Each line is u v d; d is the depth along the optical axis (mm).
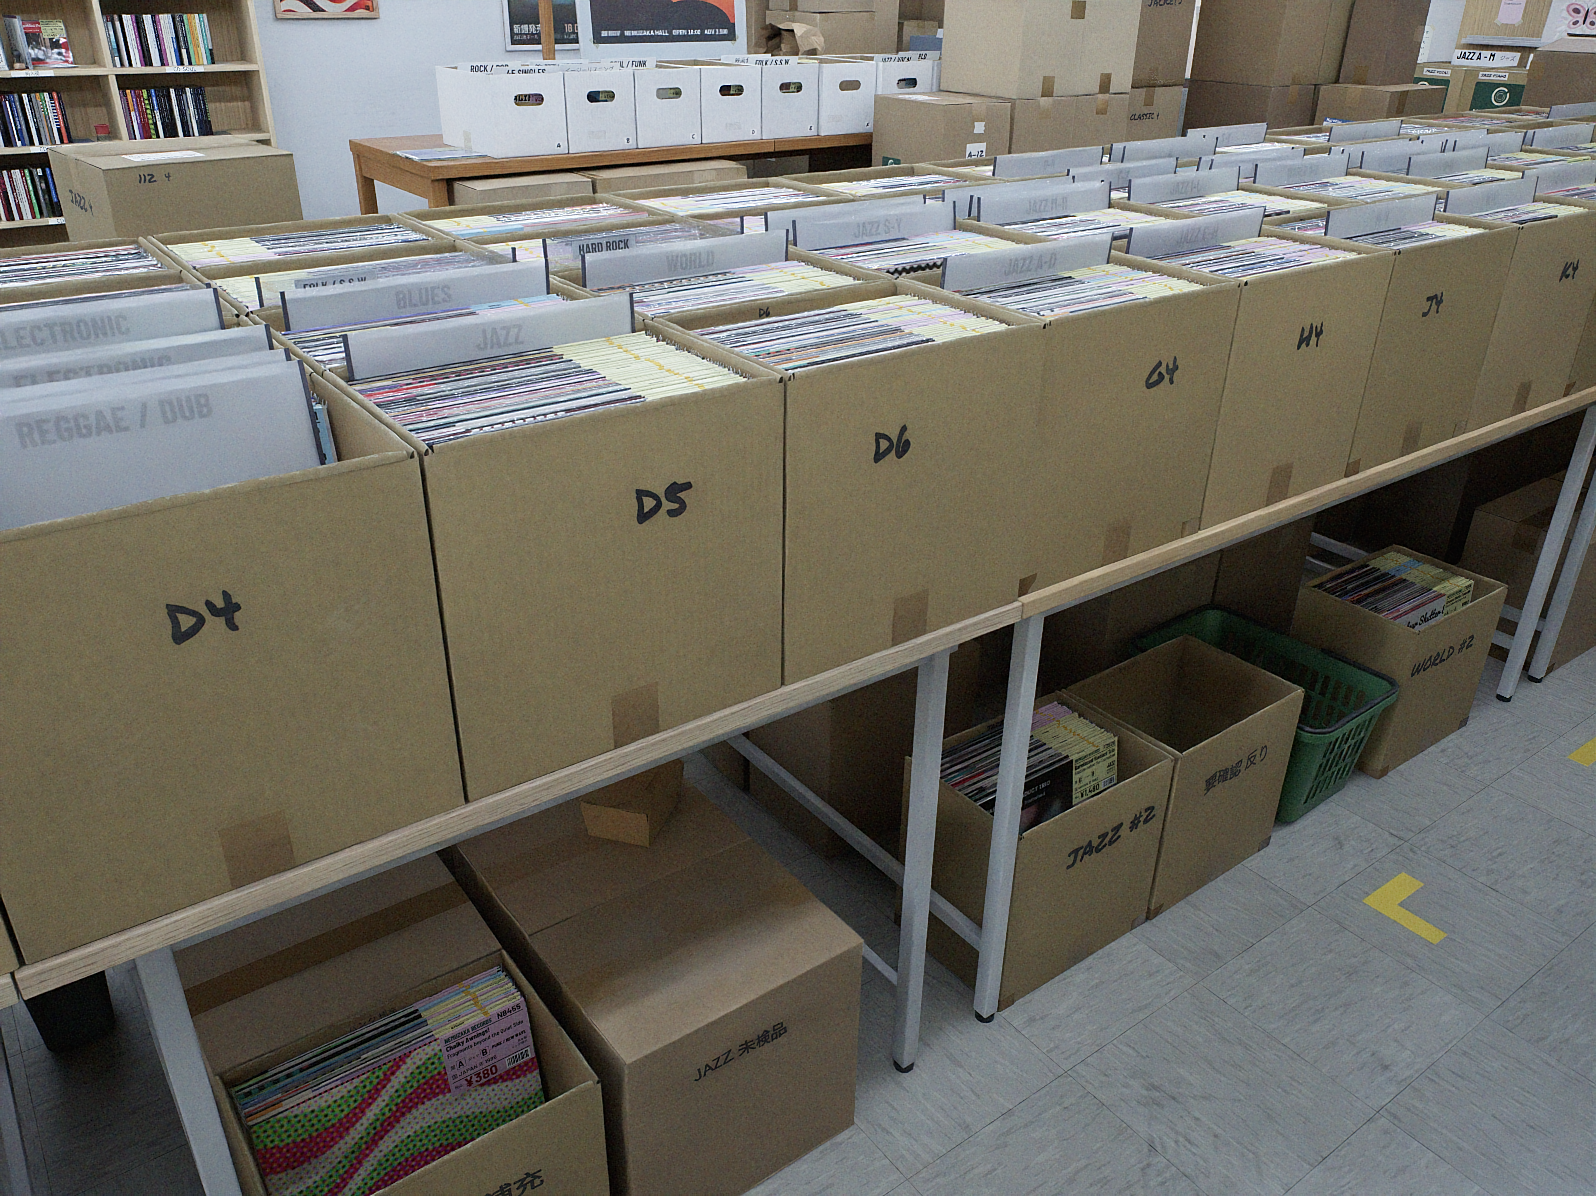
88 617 833
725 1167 1534
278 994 1433
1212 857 2103
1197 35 4288
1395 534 3352
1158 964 1958
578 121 3243
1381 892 2118
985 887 1808
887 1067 1767
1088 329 1347
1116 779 1990
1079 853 1826
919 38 4995
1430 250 1719
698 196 2064
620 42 3706
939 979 1923
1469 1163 1635
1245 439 1618
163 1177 1592
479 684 1042
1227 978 1933
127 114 3792
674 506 1094
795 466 1161
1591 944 2011
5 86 3726
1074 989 1908
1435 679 2400
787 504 1174
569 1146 1341
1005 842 1686
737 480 1125
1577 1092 1742
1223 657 2193
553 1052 1428
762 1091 1521
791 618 1234
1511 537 2756
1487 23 5606
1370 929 2037
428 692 1015
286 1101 1316
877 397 1190
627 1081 1364
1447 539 3239
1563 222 1929
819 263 1575
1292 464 1712
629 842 1686
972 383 1262
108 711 865
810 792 2116
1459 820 2305
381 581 952
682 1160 1475
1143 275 1554
